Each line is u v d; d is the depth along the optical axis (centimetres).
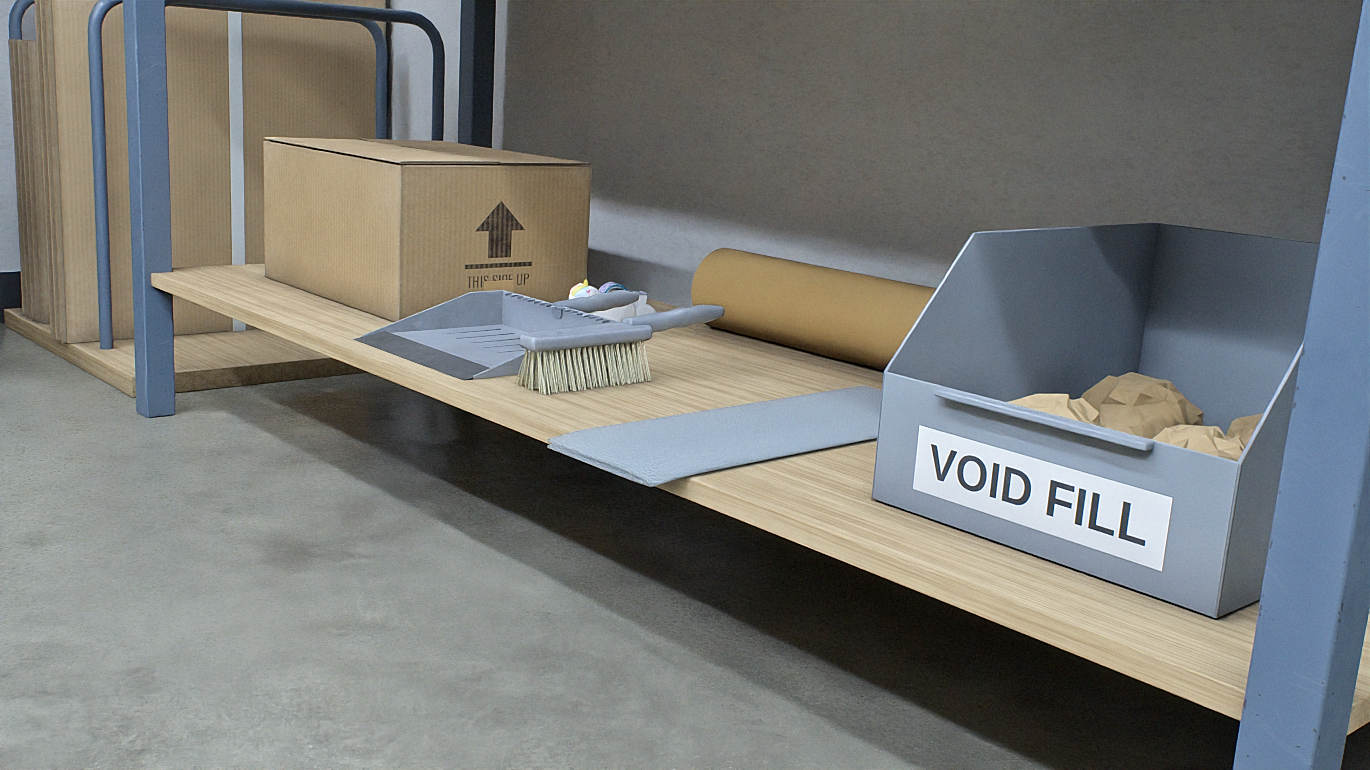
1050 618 90.3
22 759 107.3
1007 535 103.0
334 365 238.9
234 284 196.0
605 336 146.7
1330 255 73.3
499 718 118.3
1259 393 128.2
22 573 143.9
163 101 197.1
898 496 110.6
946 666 134.9
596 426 130.8
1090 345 130.1
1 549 150.2
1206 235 130.4
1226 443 100.3
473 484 183.2
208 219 247.1
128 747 110.0
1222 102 143.6
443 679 125.1
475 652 131.2
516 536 164.0
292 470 184.4
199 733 112.8
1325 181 136.7
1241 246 128.0
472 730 115.9
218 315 252.1
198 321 249.8
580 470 192.6
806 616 145.1
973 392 118.9
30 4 251.4
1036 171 161.0
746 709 122.9
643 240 215.6
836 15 181.3
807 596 150.8
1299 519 76.0
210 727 113.9
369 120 264.2
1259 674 78.7
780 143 191.3
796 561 161.6
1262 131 140.8
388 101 268.9
